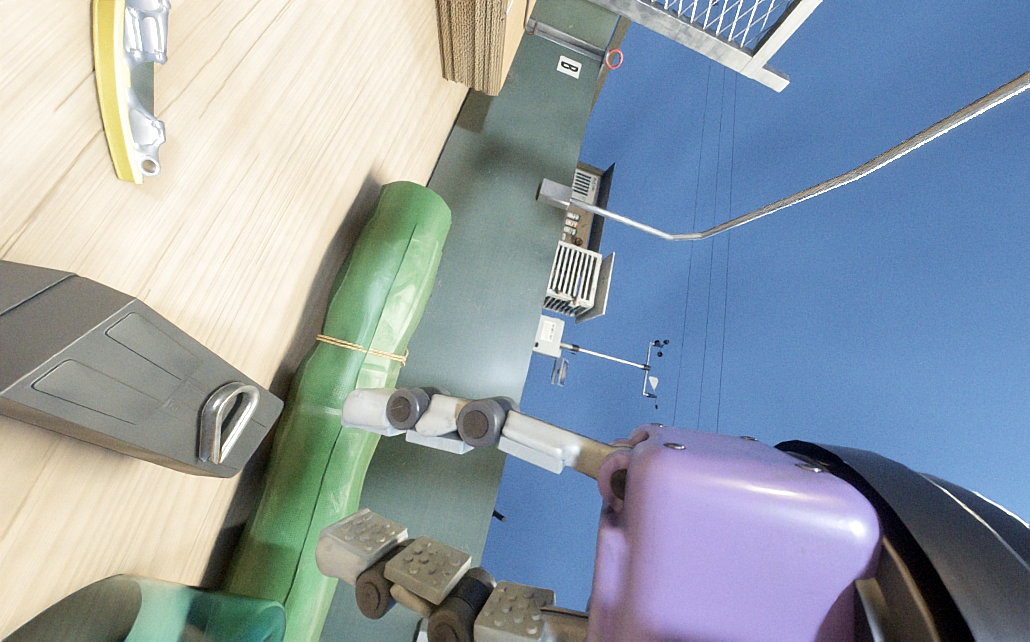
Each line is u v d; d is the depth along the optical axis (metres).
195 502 0.229
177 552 0.223
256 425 0.195
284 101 0.212
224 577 0.280
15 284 0.094
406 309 0.351
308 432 0.287
